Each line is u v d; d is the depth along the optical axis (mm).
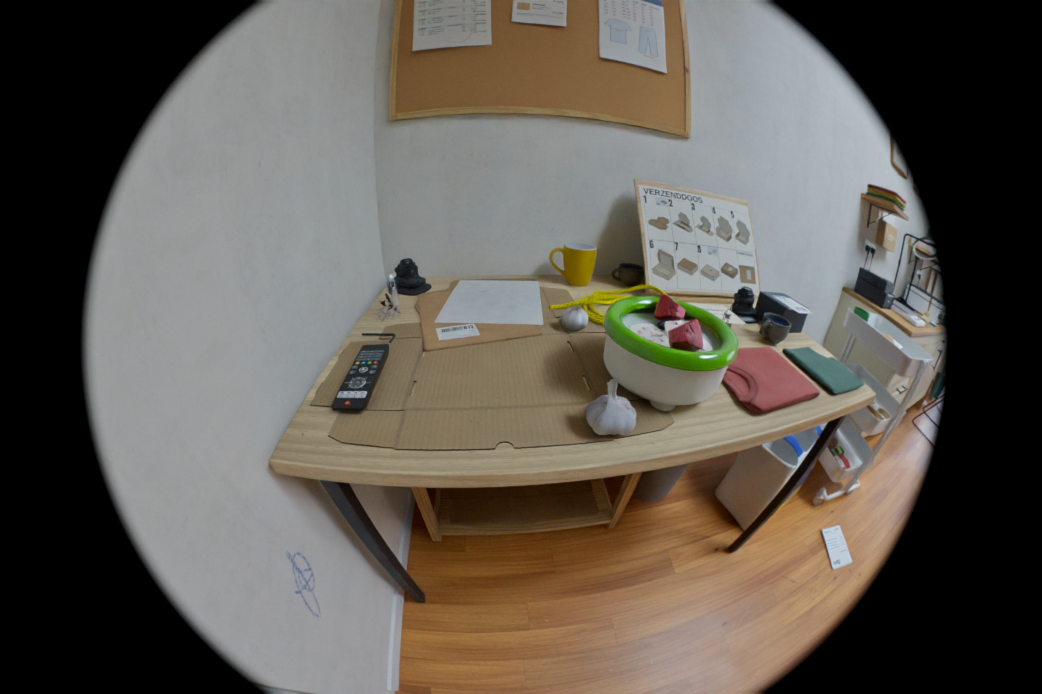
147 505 118
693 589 712
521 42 593
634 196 845
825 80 534
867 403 399
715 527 906
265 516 298
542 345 572
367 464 332
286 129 333
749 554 769
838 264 977
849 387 408
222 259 260
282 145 335
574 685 491
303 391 456
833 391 406
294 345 436
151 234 145
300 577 328
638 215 787
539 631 657
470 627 665
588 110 706
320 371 521
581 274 830
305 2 221
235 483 258
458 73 632
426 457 349
